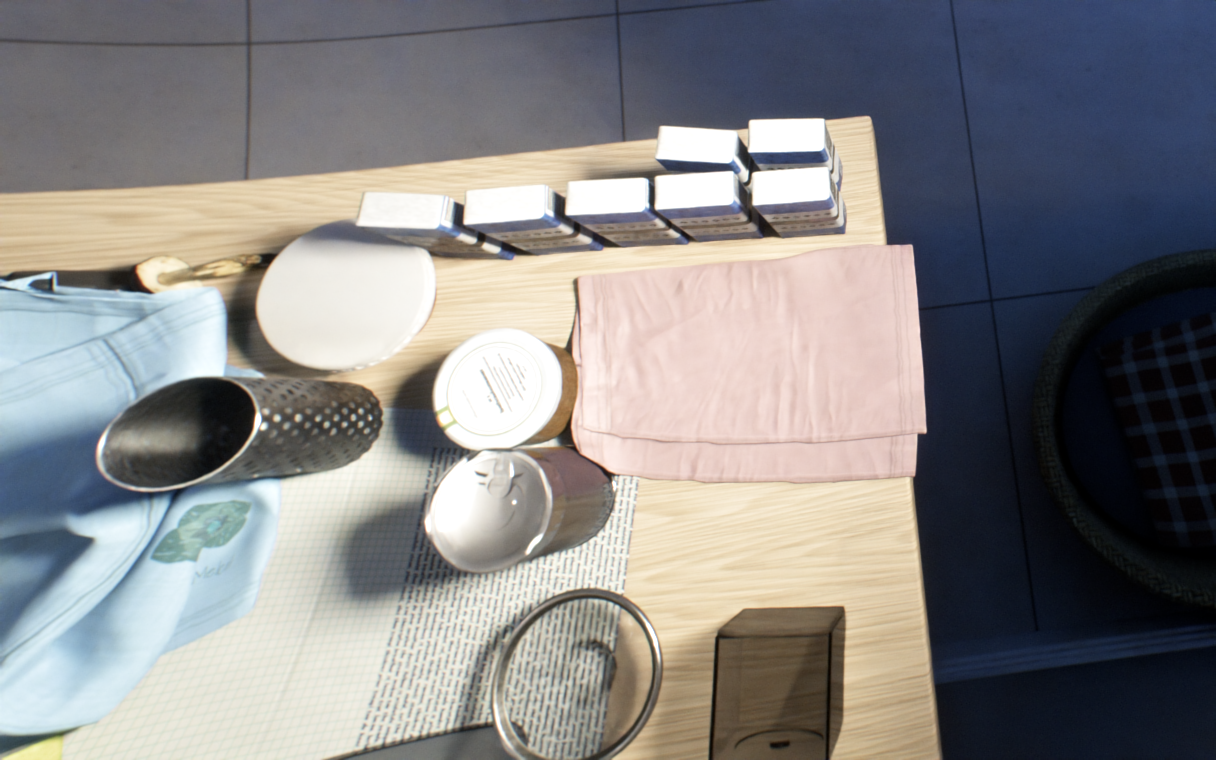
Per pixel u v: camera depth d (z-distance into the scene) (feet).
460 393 2.027
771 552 2.159
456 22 5.152
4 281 2.157
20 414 2.171
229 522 2.141
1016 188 4.974
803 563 2.154
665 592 2.136
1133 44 5.185
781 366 2.248
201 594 2.122
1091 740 3.040
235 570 2.122
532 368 2.042
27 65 5.036
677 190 1.997
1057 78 5.130
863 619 2.128
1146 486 4.306
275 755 2.065
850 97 5.085
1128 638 4.140
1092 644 4.125
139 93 5.017
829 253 2.318
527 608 2.123
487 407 2.020
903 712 2.083
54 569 2.055
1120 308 4.714
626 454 2.197
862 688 2.094
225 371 2.229
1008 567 4.511
